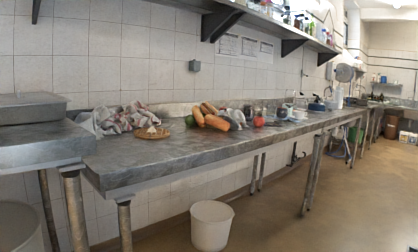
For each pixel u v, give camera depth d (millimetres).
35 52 1103
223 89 2034
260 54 2286
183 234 1836
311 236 1759
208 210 1720
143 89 1554
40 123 709
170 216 1916
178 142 1086
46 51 1138
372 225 1808
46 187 1172
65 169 587
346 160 3614
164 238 1776
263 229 1896
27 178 1184
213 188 2194
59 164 589
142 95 1558
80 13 1205
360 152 4061
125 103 1492
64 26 1168
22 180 1167
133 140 1091
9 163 474
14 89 1073
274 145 1394
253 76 2275
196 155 928
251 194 2495
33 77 1122
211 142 1104
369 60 5804
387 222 1816
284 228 1896
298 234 1800
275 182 2824
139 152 928
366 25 5416
